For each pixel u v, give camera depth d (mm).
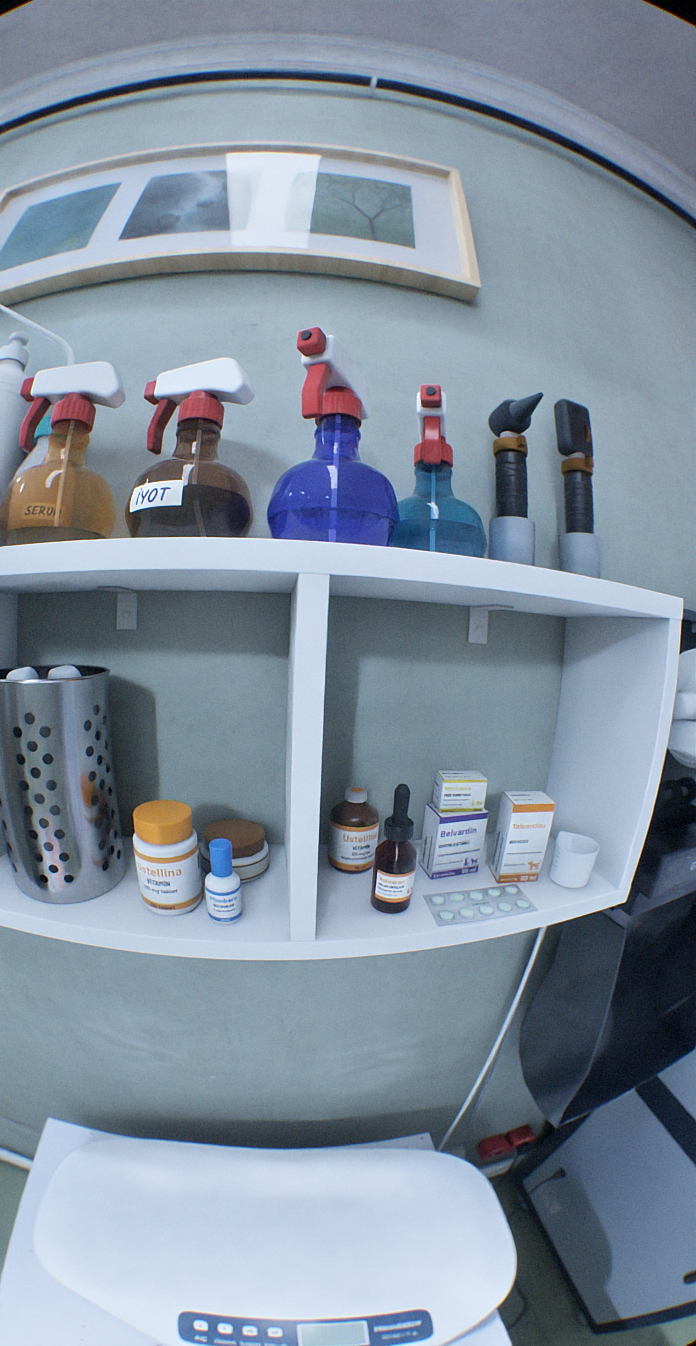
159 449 264
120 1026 403
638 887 316
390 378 347
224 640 361
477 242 328
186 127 224
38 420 225
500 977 468
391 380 347
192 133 231
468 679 398
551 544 392
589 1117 480
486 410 364
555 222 330
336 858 346
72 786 252
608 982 308
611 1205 262
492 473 374
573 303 355
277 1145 488
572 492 336
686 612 346
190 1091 436
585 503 331
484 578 237
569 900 290
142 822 256
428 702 395
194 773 373
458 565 233
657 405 390
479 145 286
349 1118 490
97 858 270
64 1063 402
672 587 424
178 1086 432
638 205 331
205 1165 324
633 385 382
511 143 286
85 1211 175
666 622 267
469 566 234
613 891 293
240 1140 474
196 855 279
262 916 279
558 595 245
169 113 204
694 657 304
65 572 205
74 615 338
